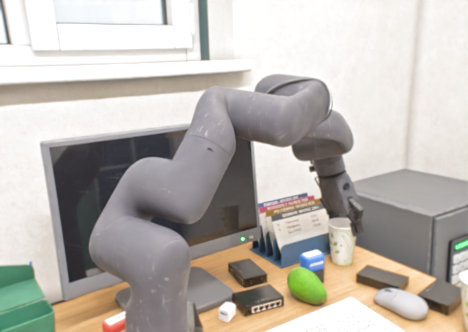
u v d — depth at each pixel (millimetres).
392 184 1518
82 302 1098
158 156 1001
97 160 929
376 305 1040
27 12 1120
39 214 1065
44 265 1094
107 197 948
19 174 1026
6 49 1127
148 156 989
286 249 1223
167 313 665
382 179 1579
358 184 1531
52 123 1043
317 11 1410
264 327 968
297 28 1380
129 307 671
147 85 1150
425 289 1054
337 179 1157
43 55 1172
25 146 1022
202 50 1405
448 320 984
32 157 1034
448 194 1400
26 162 1029
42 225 1074
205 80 1239
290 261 1238
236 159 1116
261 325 975
